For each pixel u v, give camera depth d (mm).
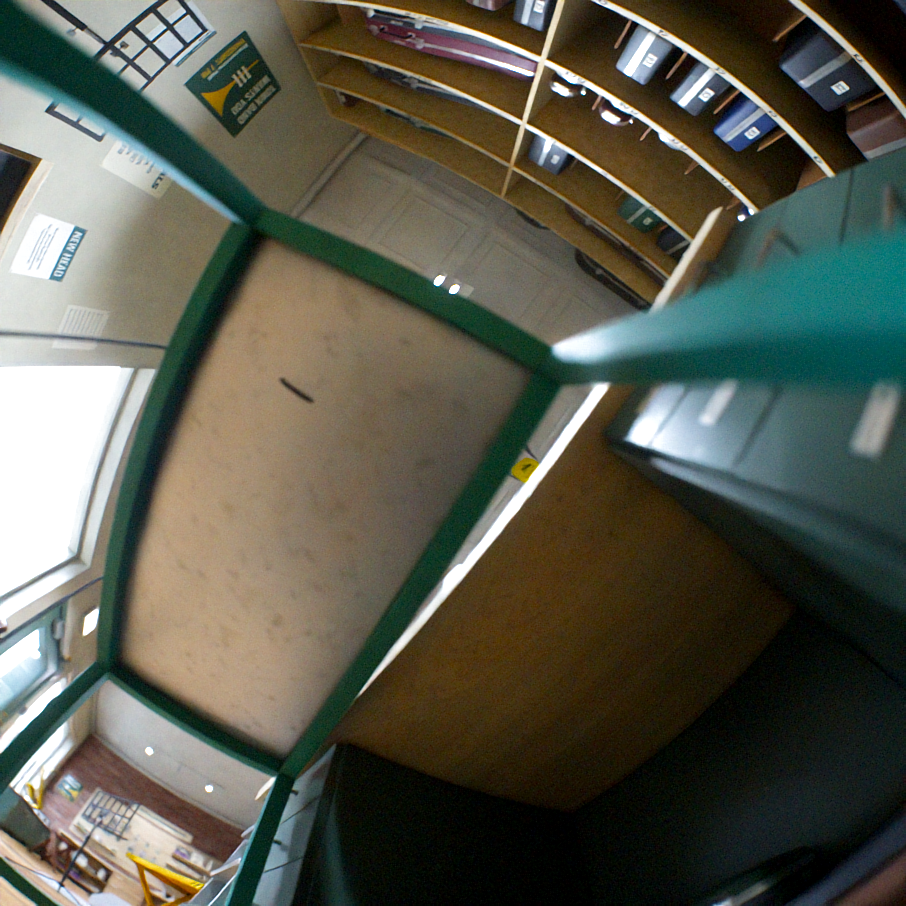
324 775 532
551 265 2285
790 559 277
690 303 155
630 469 513
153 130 182
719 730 539
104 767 2906
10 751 210
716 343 127
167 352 420
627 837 498
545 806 656
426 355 454
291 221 393
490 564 539
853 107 227
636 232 1478
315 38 1002
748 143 631
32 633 1685
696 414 322
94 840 1639
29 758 243
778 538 249
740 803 373
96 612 2539
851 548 138
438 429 470
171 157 221
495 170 1719
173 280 1676
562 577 543
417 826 495
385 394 463
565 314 2348
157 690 564
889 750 177
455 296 409
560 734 605
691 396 346
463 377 458
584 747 614
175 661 546
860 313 59
